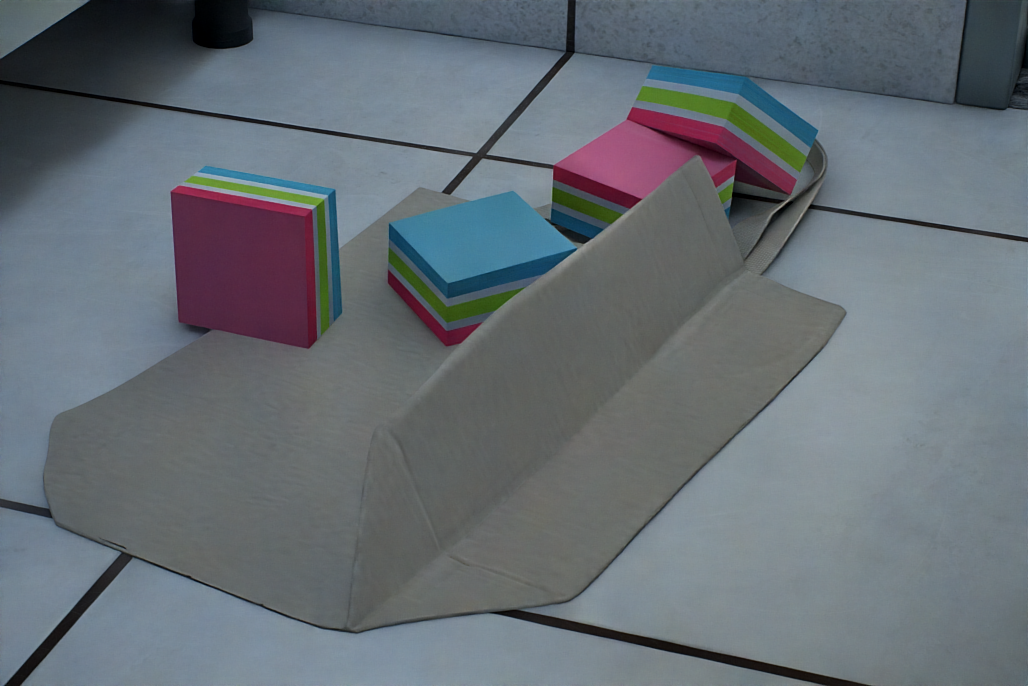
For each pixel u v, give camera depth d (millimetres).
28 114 1378
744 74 1456
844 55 1426
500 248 1119
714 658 883
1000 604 920
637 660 881
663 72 1258
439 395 961
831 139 1363
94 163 1312
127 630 894
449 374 970
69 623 897
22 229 1229
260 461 1008
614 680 869
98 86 1421
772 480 1005
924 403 1071
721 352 1109
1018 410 1066
